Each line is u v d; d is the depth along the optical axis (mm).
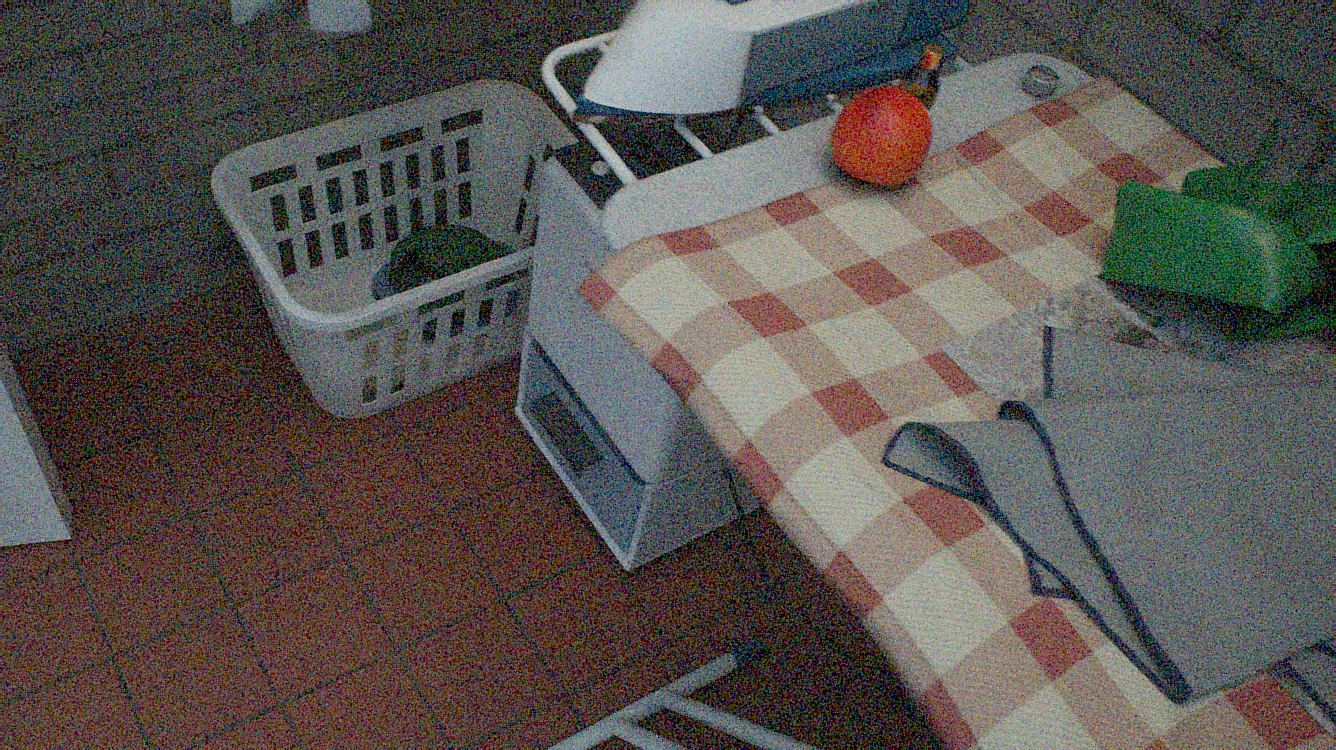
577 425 1487
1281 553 532
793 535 551
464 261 1739
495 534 1563
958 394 592
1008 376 601
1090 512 541
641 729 1326
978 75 768
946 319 625
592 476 1512
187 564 1499
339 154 1736
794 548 1587
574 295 1359
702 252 640
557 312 1417
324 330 1435
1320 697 499
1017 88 762
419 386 1668
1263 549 534
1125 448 555
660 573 1546
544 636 1476
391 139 1768
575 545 1562
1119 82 1001
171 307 1767
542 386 1548
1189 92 950
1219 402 574
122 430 1620
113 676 1398
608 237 650
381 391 1626
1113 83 765
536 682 1436
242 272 1805
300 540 1534
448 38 1686
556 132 1689
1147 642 510
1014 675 491
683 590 1533
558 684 1437
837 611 1531
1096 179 708
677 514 1471
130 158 1554
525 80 1823
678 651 1477
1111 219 686
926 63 672
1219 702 496
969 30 1118
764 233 654
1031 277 650
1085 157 721
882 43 765
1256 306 581
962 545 533
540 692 1429
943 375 600
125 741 1351
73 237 1597
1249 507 549
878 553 528
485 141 1800
